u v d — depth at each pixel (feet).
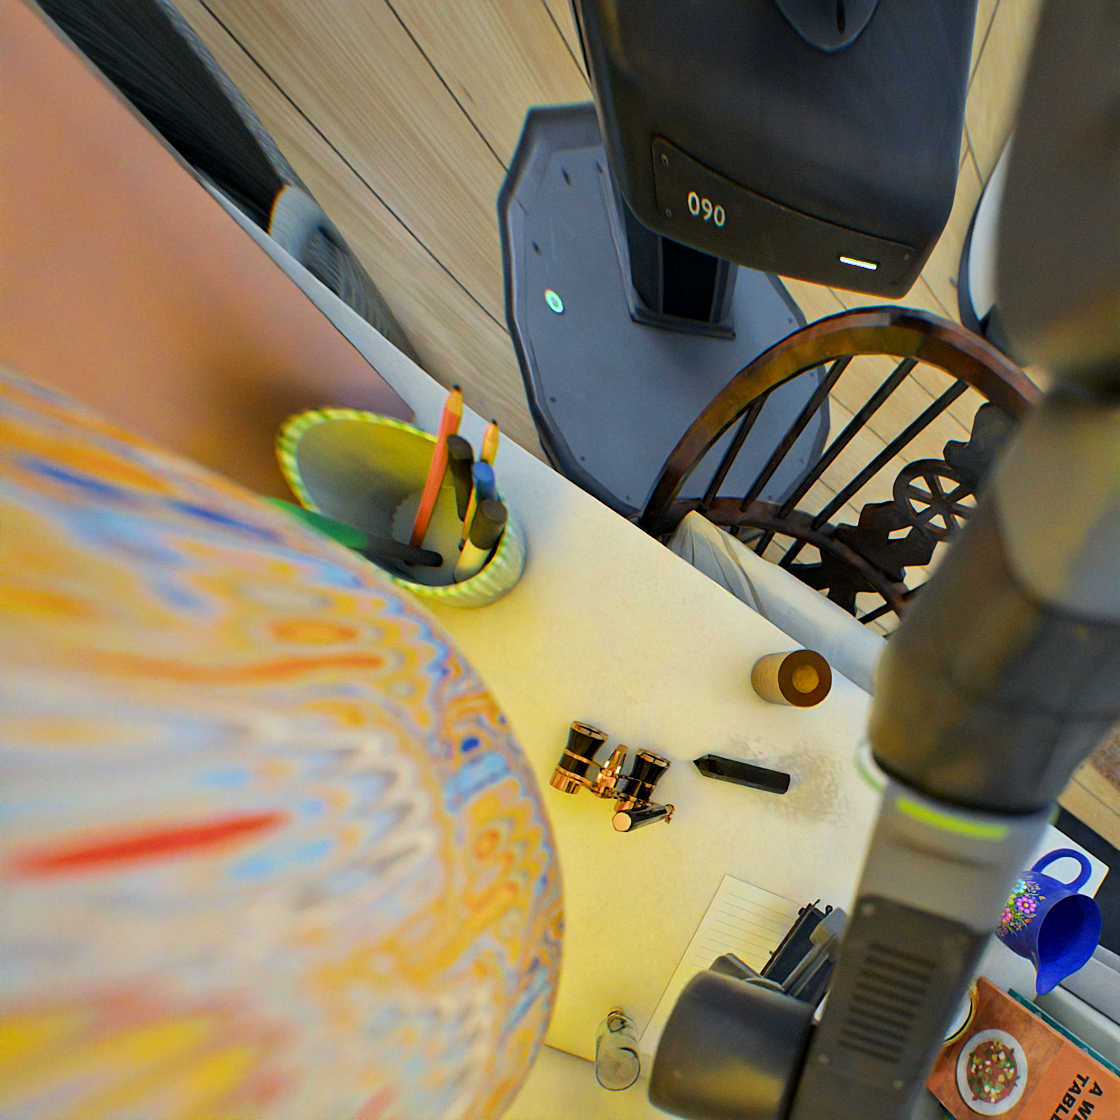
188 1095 0.308
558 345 3.020
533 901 0.648
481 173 3.557
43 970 0.288
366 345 1.441
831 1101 0.845
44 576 0.385
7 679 0.335
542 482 1.578
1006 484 0.427
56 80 1.014
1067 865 2.502
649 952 1.918
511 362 3.624
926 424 1.561
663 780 1.840
